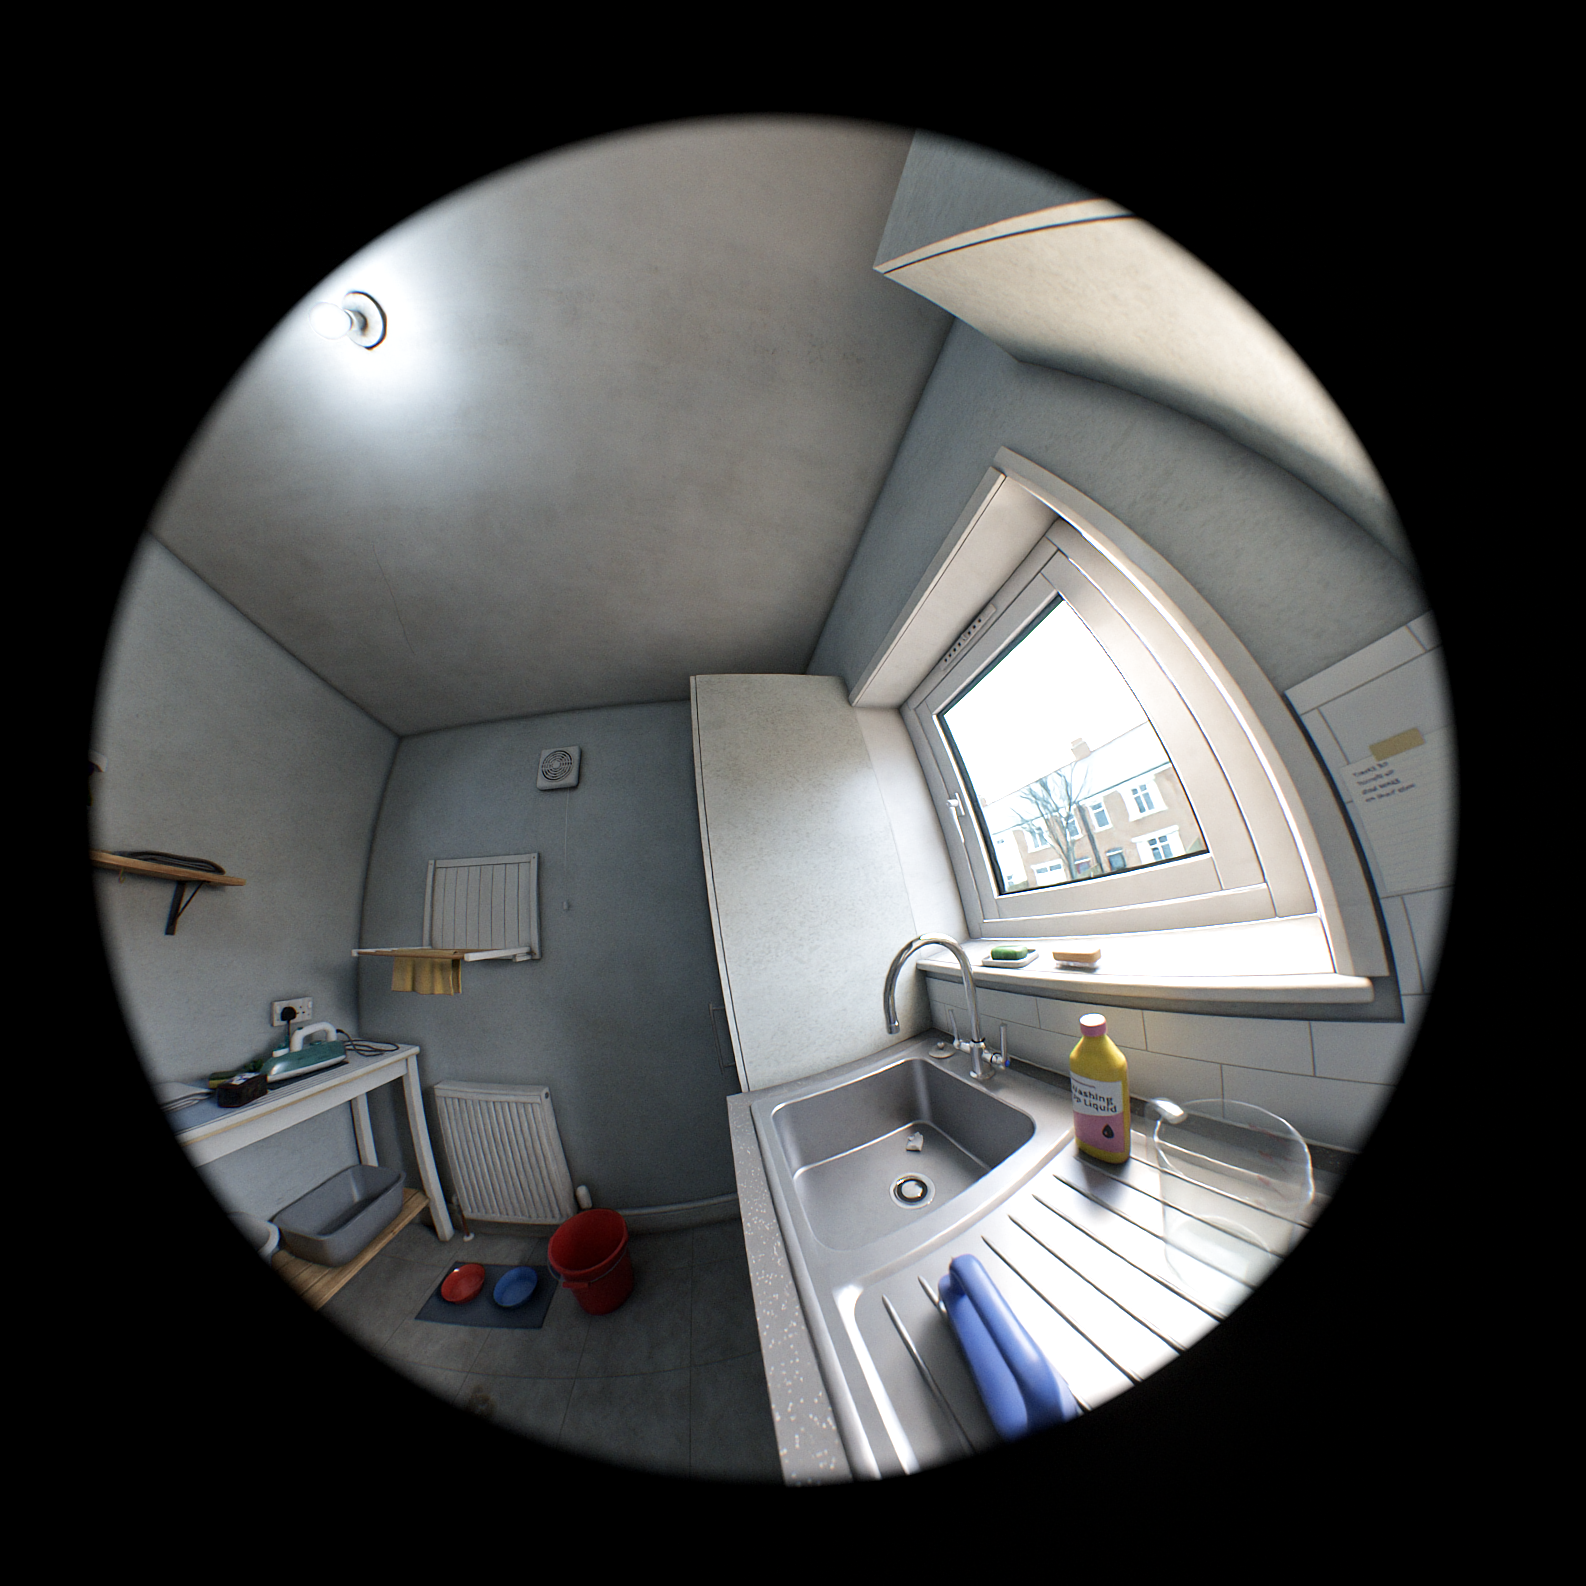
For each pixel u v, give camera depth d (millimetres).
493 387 248
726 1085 922
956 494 451
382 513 338
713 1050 970
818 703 1035
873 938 773
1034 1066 384
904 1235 168
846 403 441
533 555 652
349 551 354
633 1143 751
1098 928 443
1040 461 270
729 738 912
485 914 946
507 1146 568
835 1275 137
